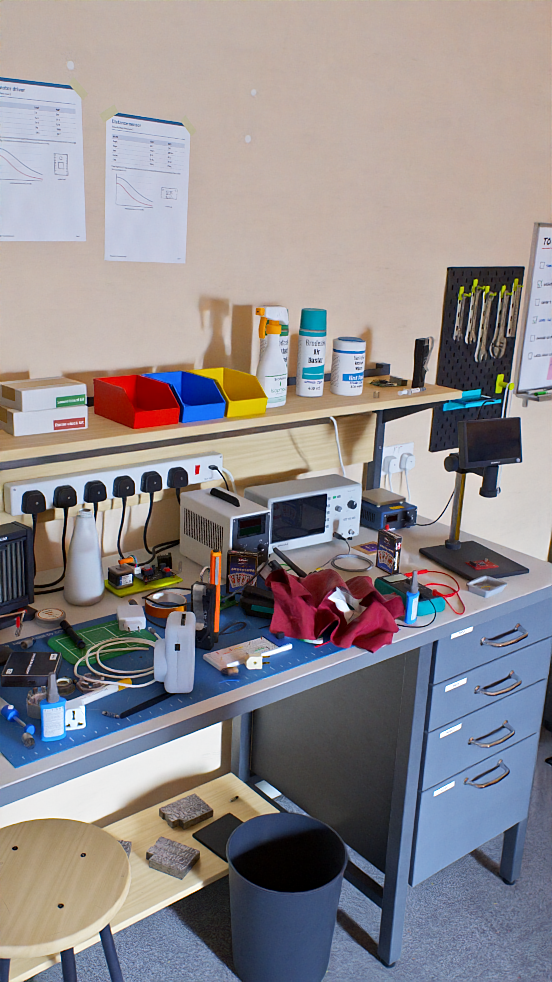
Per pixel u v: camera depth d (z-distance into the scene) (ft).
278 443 7.850
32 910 4.809
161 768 8.132
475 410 9.617
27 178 6.026
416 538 7.826
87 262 6.446
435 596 6.360
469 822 7.290
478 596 6.691
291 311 7.738
